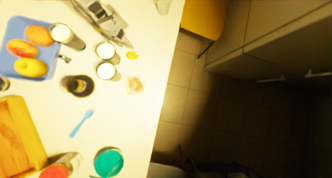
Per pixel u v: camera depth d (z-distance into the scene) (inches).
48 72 18.91
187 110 54.36
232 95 60.24
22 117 16.92
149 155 22.16
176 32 24.22
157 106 22.82
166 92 52.37
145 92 22.38
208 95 57.10
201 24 38.14
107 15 14.49
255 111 63.23
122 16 21.89
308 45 24.29
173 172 34.19
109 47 17.69
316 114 67.99
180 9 24.60
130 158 21.38
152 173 32.94
